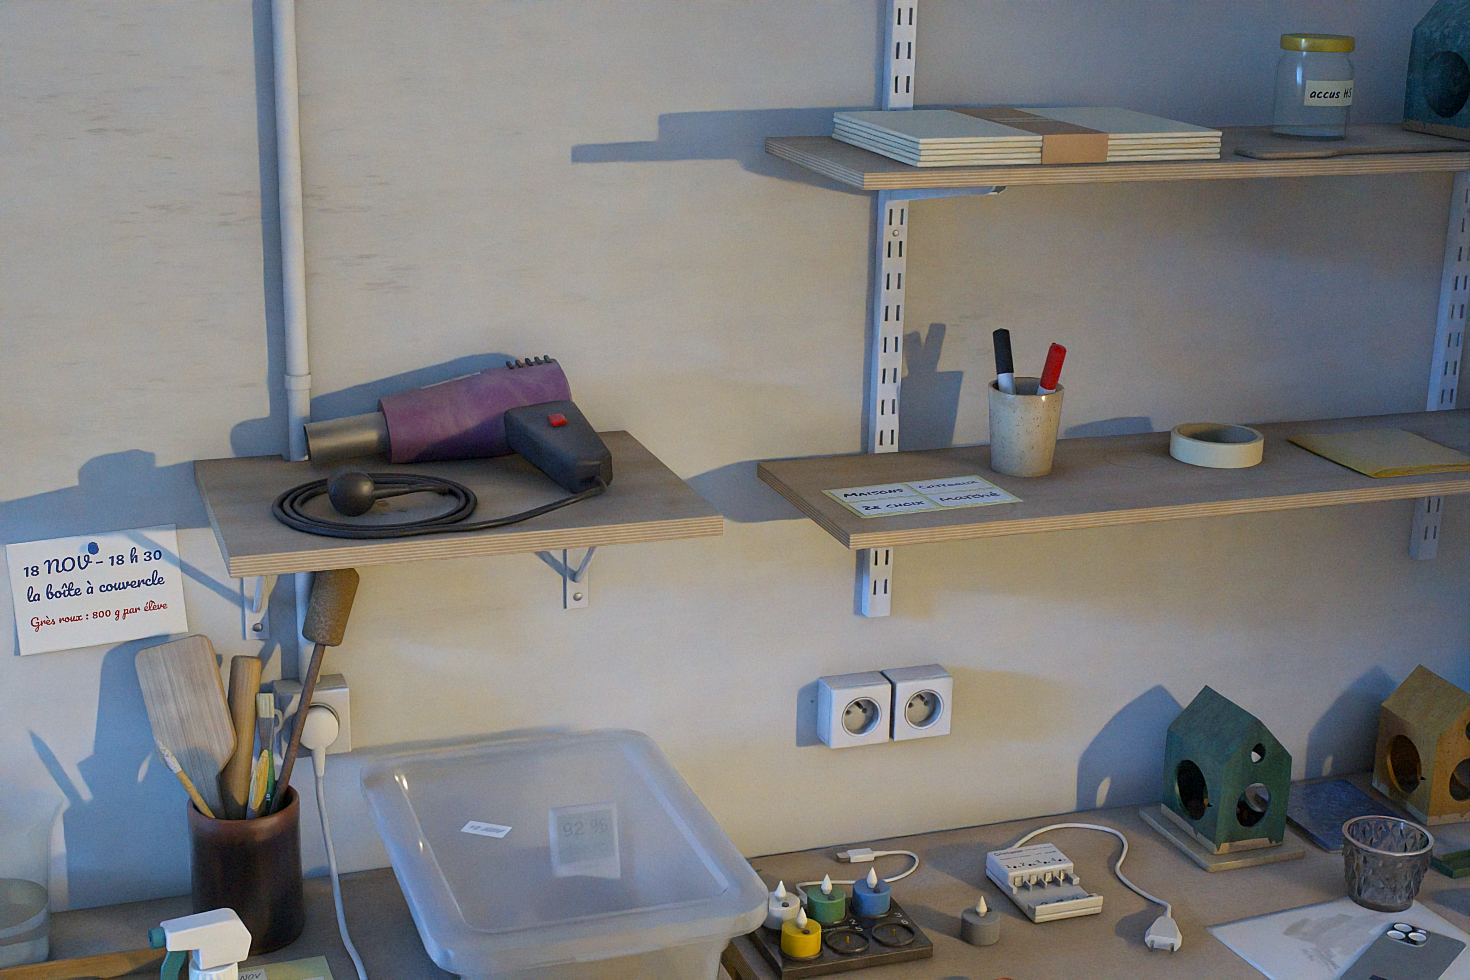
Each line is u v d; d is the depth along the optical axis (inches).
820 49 77.97
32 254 70.64
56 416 72.39
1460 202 88.77
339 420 73.40
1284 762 86.47
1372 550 93.12
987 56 80.30
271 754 75.45
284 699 76.33
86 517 73.70
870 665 86.10
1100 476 80.12
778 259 79.74
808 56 77.88
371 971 73.46
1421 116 82.79
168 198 71.61
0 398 71.60
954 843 88.03
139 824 77.49
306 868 80.22
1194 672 91.71
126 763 76.68
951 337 83.14
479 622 79.78
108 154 70.56
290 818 73.99
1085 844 88.19
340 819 80.13
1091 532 87.90
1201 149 73.90
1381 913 82.79
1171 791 89.51
